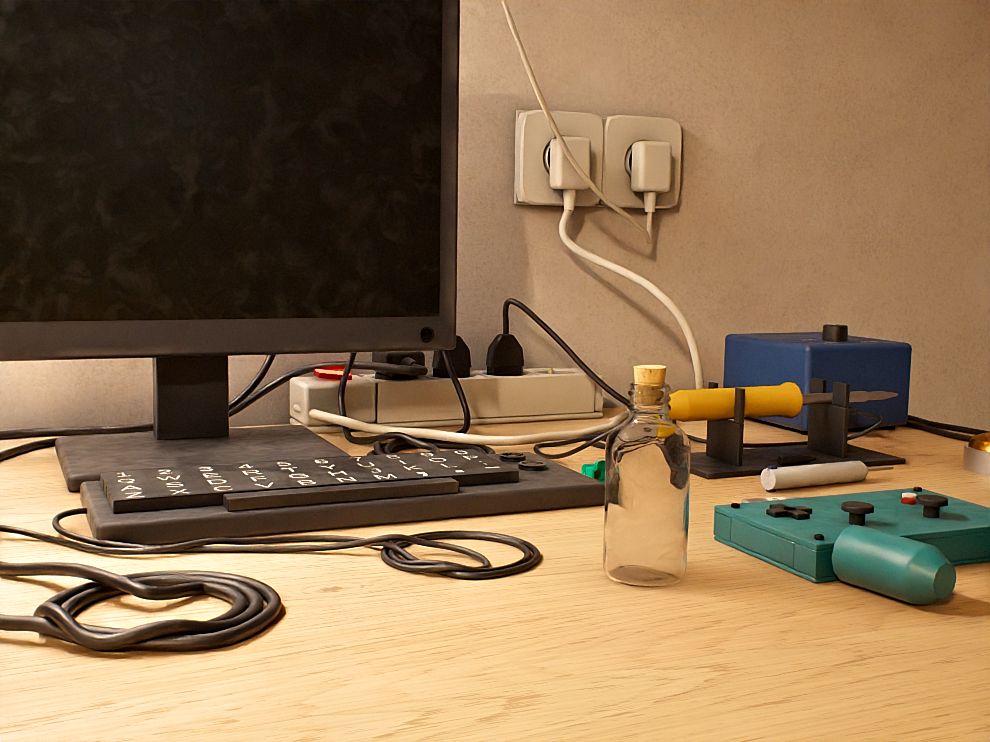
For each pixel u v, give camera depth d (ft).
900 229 4.074
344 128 2.655
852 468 2.534
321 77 2.621
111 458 2.488
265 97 2.577
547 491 2.236
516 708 1.310
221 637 1.479
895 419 3.245
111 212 2.475
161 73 2.485
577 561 1.901
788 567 1.860
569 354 3.252
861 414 3.055
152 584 1.711
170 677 1.387
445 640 1.524
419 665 1.435
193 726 1.252
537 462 2.445
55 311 2.453
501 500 2.198
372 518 2.098
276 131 2.595
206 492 2.046
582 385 3.350
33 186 2.410
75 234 2.452
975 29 4.104
